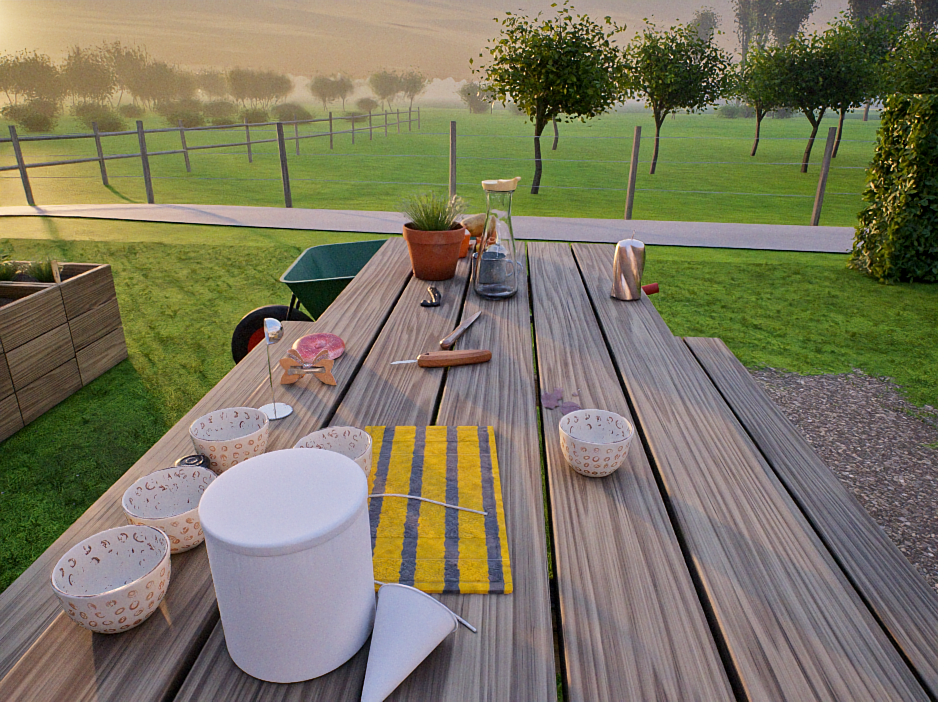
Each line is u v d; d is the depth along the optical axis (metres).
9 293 2.511
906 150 4.206
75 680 0.492
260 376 1.744
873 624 0.956
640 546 0.655
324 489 0.497
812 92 16.238
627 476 0.776
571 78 10.573
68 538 1.102
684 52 14.908
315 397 0.958
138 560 0.584
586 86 10.866
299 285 2.232
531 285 1.558
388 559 0.623
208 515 0.468
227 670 0.505
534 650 0.529
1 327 2.232
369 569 0.519
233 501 0.483
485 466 0.783
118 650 0.519
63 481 2.014
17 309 2.302
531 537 0.665
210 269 4.487
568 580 0.607
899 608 0.987
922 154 4.153
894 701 0.490
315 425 0.877
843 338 3.428
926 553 1.797
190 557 0.625
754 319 3.697
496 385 1.012
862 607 0.988
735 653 0.530
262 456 0.540
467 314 1.337
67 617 0.551
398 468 0.775
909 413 2.592
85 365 2.690
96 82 49.753
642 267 1.429
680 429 0.889
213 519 0.464
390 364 1.083
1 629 0.914
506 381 1.027
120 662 0.509
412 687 0.494
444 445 0.828
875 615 0.981
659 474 0.788
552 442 0.849
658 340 1.216
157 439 2.298
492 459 0.799
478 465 0.785
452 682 0.499
